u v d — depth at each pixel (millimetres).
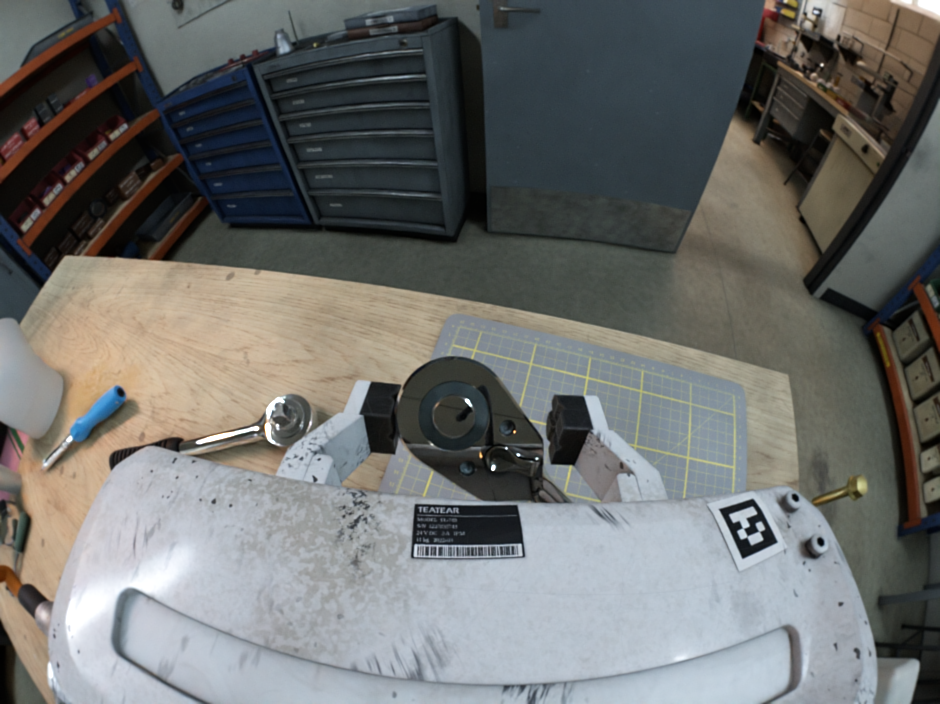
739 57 651
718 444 253
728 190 1789
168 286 418
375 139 1201
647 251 1514
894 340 969
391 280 1521
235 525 62
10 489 242
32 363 287
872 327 1095
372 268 1569
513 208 1476
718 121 889
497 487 103
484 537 65
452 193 1374
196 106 1122
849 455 903
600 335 319
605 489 99
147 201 1821
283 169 1381
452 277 1500
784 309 1299
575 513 70
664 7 613
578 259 1507
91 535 50
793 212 1695
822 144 1516
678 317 1320
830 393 1056
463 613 53
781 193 1811
